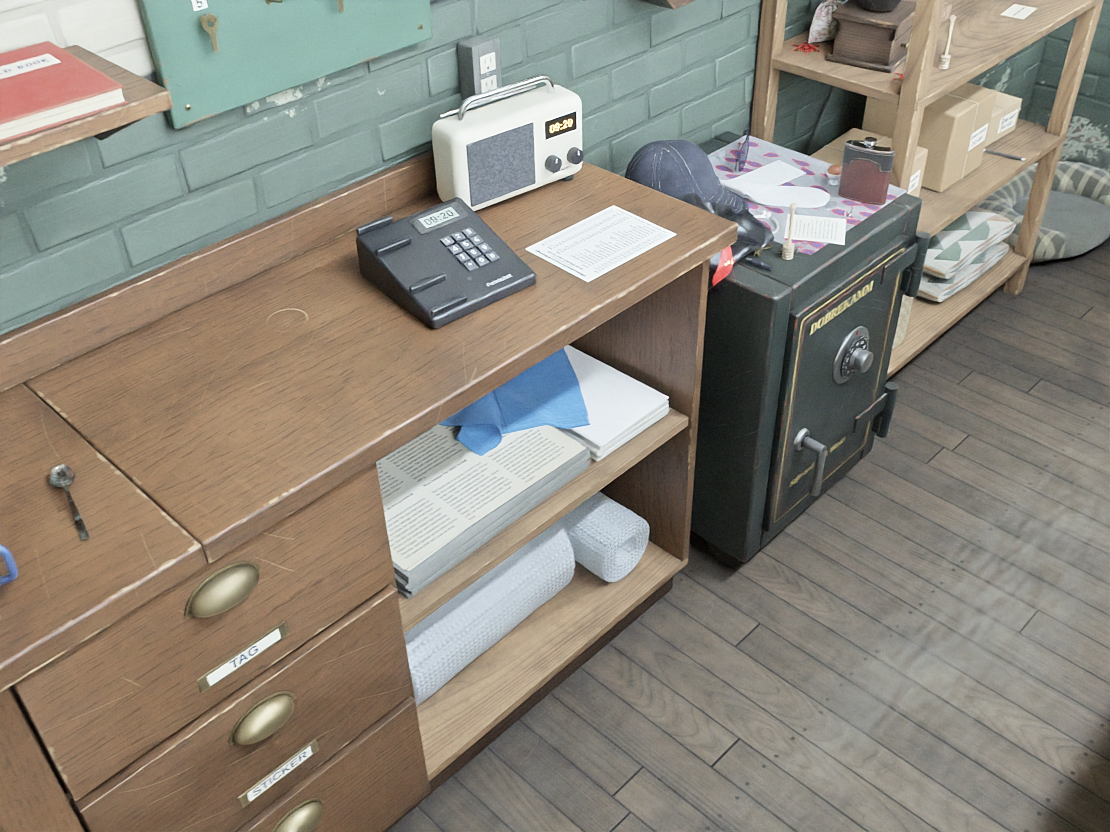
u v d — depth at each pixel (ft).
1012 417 9.211
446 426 6.459
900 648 7.347
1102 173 11.686
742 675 7.203
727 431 7.112
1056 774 6.585
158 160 4.998
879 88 7.489
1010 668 7.200
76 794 4.254
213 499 4.277
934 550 8.040
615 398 6.718
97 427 4.641
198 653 4.407
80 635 3.853
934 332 9.457
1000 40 8.131
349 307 5.322
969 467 8.736
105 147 4.792
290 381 4.865
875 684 7.124
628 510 7.414
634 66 7.133
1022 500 8.429
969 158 8.959
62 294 4.937
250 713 4.782
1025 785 6.532
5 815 4.041
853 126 9.621
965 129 8.654
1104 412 9.236
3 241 4.644
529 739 6.856
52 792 4.160
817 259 6.617
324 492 4.441
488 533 5.925
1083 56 9.194
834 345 7.055
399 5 5.498
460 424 6.399
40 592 3.916
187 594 4.227
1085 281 10.825
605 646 7.415
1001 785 6.536
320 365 4.954
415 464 6.201
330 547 4.711
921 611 7.593
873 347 7.542
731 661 7.294
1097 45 11.549
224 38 4.893
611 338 6.926
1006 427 9.111
